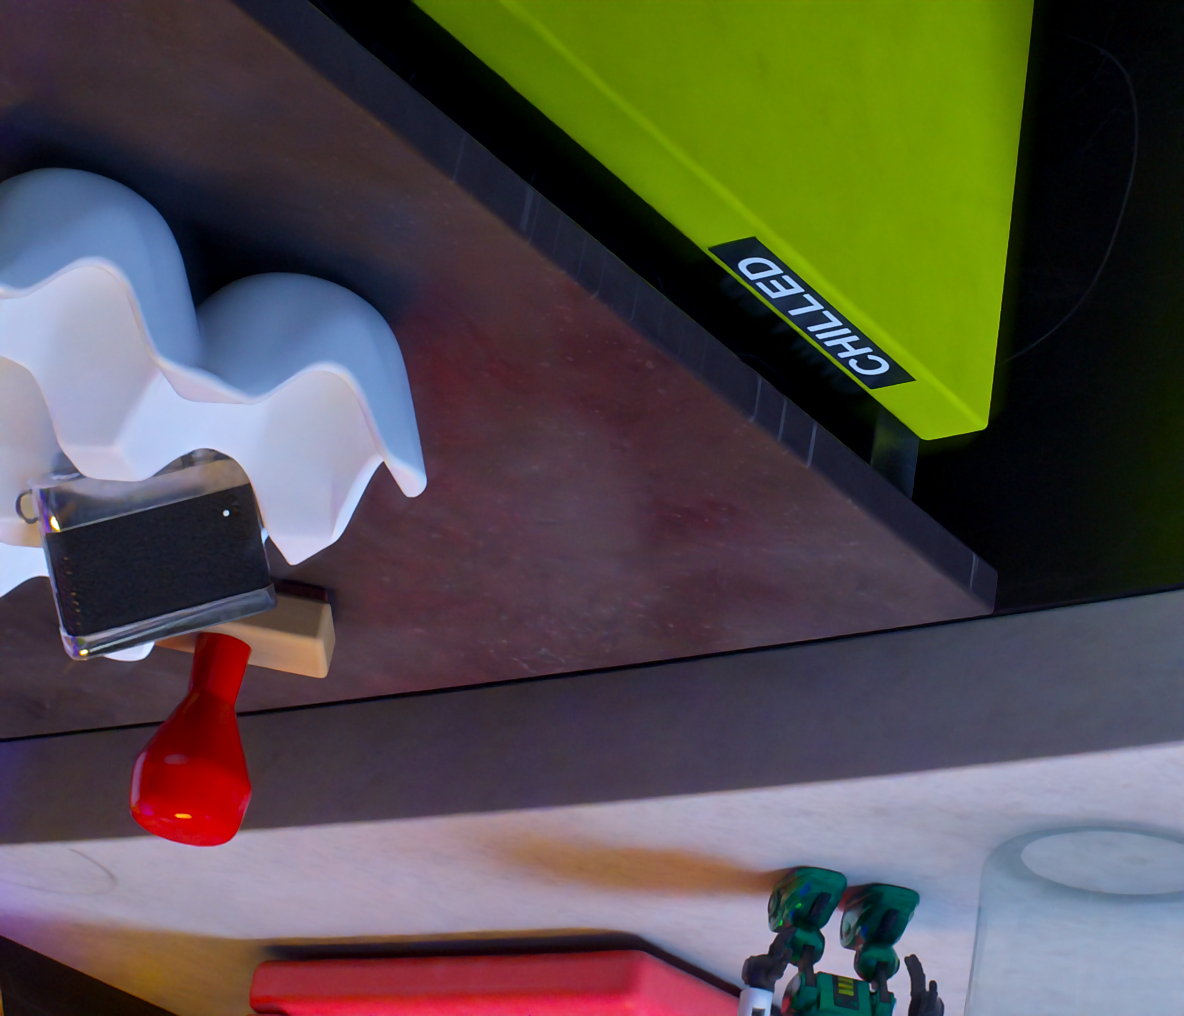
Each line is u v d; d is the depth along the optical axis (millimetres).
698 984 764
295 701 678
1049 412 631
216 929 832
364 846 717
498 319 478
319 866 743
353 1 496
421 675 645
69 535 495
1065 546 608
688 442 510
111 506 498
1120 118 665
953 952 724
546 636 610
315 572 597
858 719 618
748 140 521
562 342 482
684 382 489
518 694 689
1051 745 582
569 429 513
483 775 682
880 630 629
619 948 763
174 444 483
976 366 580
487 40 476
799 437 511
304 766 725
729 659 652
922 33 588
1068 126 674
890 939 679
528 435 518
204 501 507
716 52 517
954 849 642
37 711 724
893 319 554
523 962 769
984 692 600
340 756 718
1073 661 590
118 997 947
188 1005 946
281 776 729
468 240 454
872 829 637
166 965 893
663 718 655
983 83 608
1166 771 576
